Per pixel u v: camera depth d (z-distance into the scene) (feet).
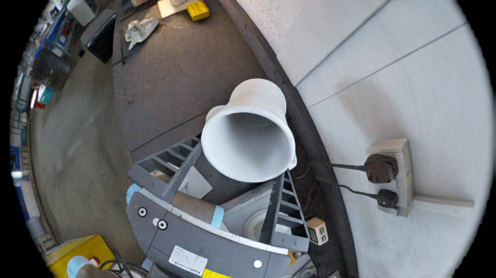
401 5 0.234
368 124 0.829
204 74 1.636
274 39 1.365
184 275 0.199
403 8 0.236
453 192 0.209
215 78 1.653
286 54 1.294
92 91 3.627
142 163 0.343
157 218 0.262
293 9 0.888
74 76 3.341
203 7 1.604
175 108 1.548
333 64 0.889
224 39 1.721
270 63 1.517
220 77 1.663
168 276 0.165
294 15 0.925
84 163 3.325
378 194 0.697
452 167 0.240
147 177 0.318
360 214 1.206
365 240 1.182
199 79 1.622
